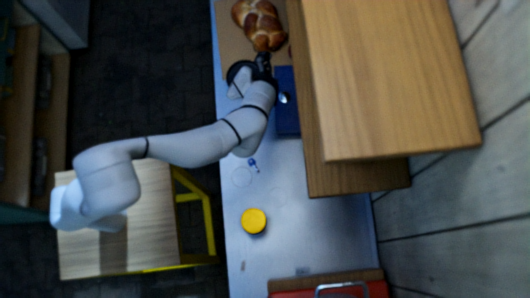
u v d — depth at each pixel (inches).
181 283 80.43
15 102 72.43
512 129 16.83
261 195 49.23
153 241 49.56
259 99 36.75
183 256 51.02
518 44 15.57
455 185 23.38
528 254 16.26
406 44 20.72
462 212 22.68
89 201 24.79
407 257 34.07
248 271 47.16
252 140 33.61
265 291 46.55
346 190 31.26
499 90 17.46
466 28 19.82
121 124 88.92
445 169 24.67
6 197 68.12
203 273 80.77
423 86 20.13
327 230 47.95
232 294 46.59
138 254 49.23
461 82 20.12
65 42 86.60
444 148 19.41
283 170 49.85
